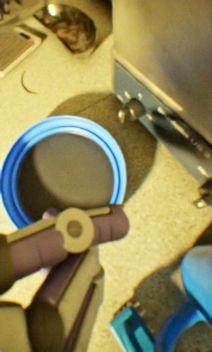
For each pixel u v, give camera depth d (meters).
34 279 0.249
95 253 0.108
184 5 0.127
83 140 0.318
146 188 0.264
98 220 0.097
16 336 0.063
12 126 0.373
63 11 0.467
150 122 0.255
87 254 0.103
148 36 0.175
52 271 0.091
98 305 0.103
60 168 0.303
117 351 0.199
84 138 0.320
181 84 0.170
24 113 0.380
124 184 0.242
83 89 0.370
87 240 0.091
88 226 0.094
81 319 0.090
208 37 0.124
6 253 0.082
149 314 0.206
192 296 0.176
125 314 0.192
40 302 0.075
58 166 0.306
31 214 0.286
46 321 0.068
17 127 0.369
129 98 0.273
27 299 0.241
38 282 0.246
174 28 0.144
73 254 0.100
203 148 0.185
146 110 0.247
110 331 0.207
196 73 0.149
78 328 0.086
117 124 0.318
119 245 0.242
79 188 0.282
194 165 0.215
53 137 0.336
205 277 0.153
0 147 0.358
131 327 0.182
